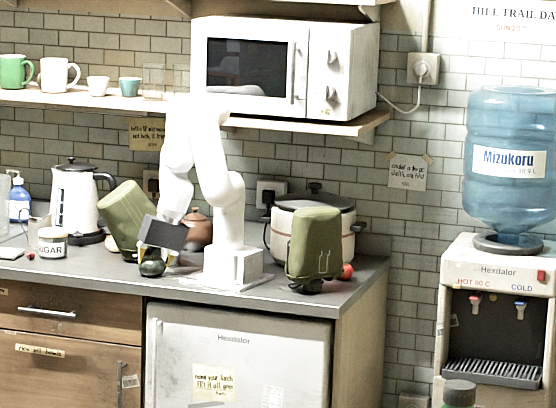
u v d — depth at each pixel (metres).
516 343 3.712
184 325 3.617
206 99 3.515
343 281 3.708
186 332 3.619
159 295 3.599
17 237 4.066
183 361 3.638
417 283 4.004
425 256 3.982
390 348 4.067
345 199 3.830
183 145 3.596
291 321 3.529
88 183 3.998
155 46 4.102
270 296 3.535
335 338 3.532
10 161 4.318
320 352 3.519
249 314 3.565
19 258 3.823
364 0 3.626
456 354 3.768
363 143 3.971
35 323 3.759
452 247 3.720
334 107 3.601
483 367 3.746
